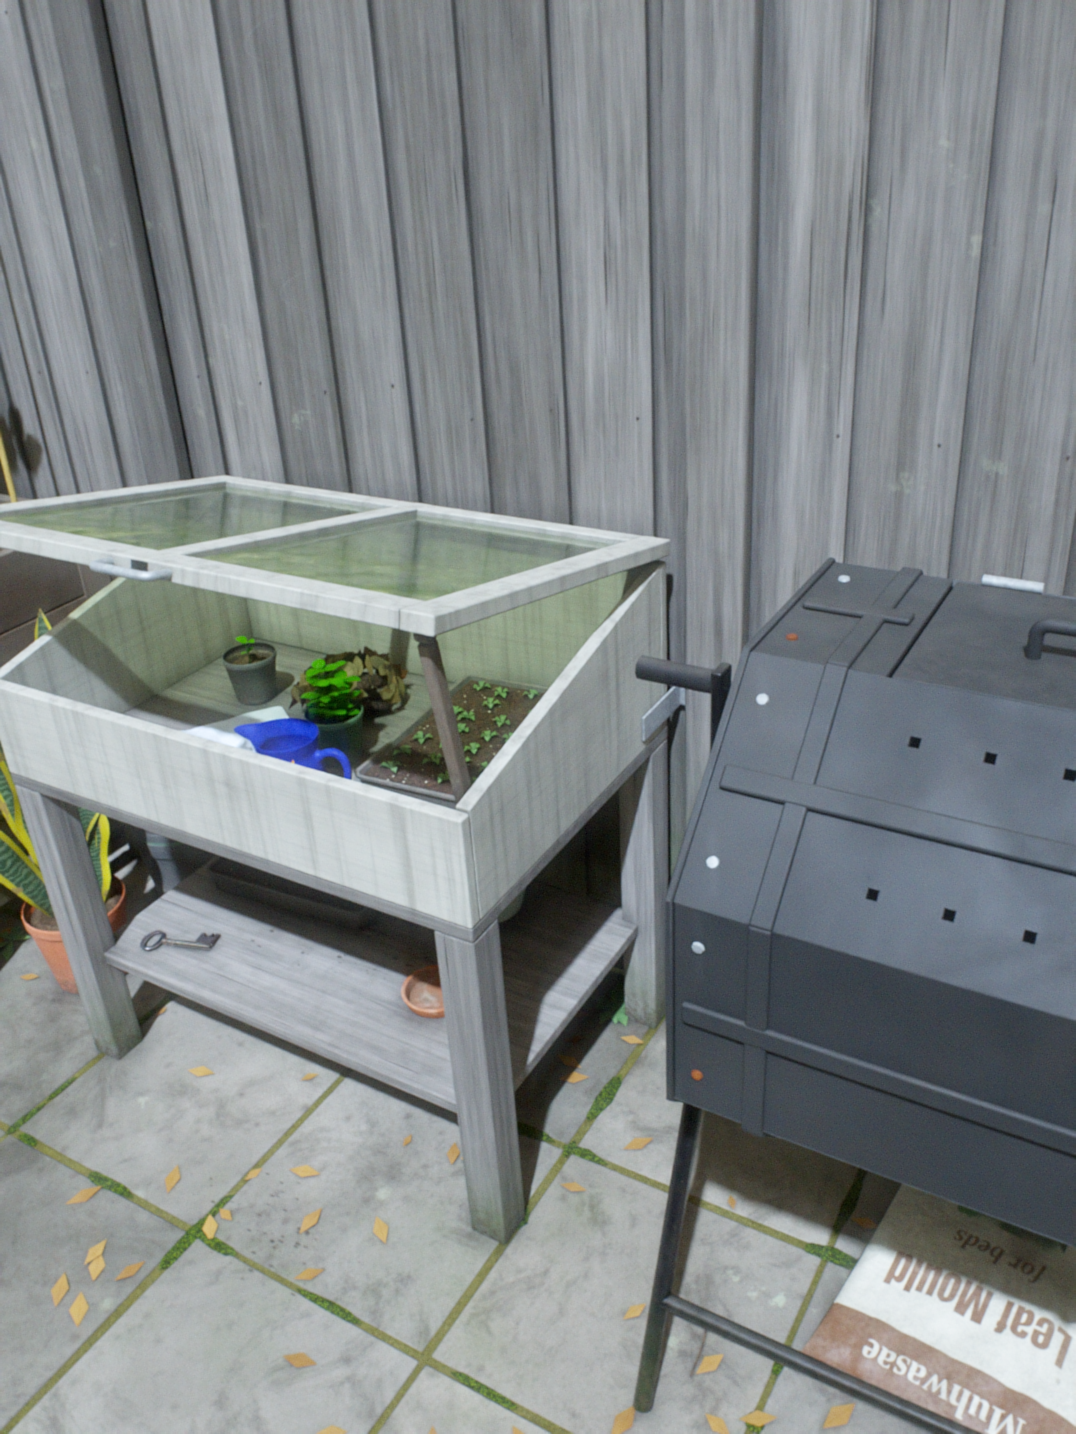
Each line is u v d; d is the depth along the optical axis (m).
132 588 2.000
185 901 2.168
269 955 2.023
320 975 1.971
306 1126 1.977
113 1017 2.099
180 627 2.111
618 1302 1.666
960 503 1.567
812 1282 1.677
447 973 1.544
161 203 2.014
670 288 1.637
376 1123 1.975
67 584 2.323
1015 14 1.300
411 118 1.717
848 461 1.608
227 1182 1.885
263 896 2.132
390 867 1.509
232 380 2.113
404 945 2.027
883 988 1.035
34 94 2.046
